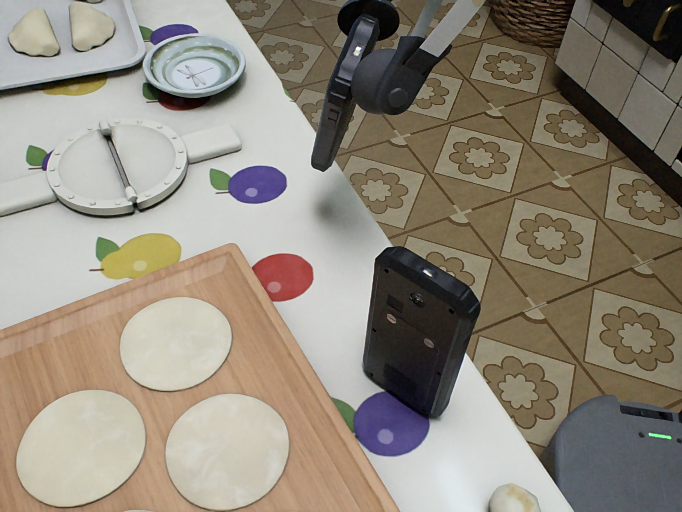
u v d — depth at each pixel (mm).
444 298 352
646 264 1540
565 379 1341
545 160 1751
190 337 467
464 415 448
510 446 436
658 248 1573
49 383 443
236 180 580
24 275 507
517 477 423
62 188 548
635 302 1470
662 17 1415
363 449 430
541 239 1576
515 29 2060
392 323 396
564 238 1581
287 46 2030
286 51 2013
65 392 440
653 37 1452
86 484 400
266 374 454
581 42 1735
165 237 536
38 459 408
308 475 411
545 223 1609
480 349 1378
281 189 575
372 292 395
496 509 393
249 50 702
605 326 1426
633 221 1625
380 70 385
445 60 2016
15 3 737
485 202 1645
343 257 530
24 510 391
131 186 547
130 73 669
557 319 1433
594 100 1815
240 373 454
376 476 406
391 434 438
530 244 1565
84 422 424
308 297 504
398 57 370
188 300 487
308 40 2054
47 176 556
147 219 547
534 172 1721
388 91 379
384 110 386
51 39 672
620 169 1741
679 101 1524
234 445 419
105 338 467
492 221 1606
